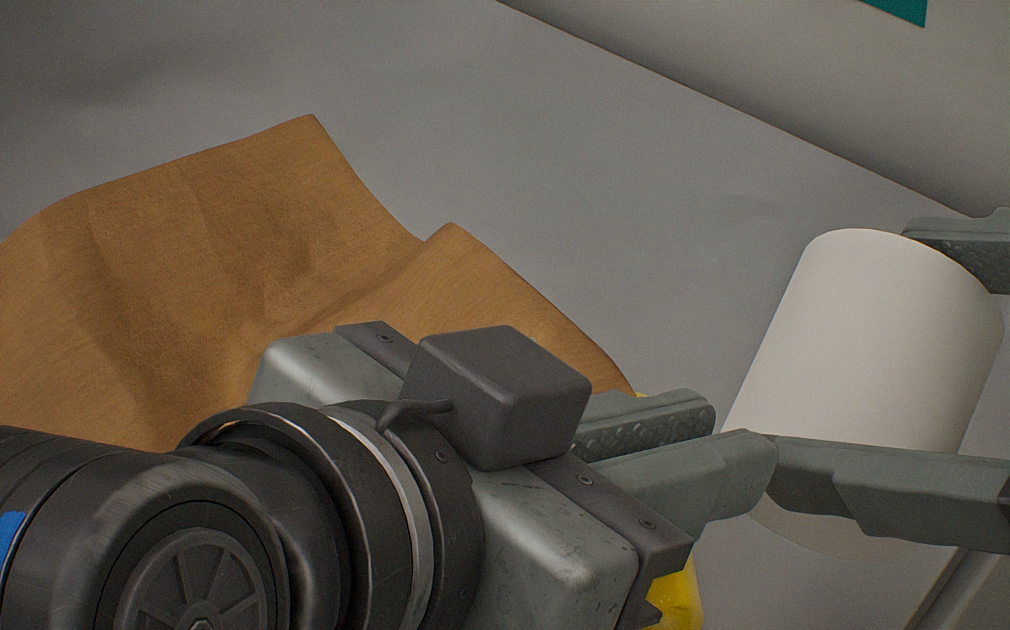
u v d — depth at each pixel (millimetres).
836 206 954
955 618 876
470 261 875
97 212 895
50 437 506
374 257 942
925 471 680
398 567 537
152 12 1043
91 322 873
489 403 573
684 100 995
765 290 927
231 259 916
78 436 856
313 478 537
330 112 998
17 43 1034
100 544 465
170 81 1014
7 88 1016
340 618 536
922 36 913
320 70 1015
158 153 987
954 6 893
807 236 944
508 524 564
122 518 468
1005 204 947
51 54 1028
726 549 850
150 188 913
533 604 560
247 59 1021
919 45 918
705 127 985
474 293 860
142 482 474
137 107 1005
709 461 662
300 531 513
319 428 542
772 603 835
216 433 561
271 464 532
